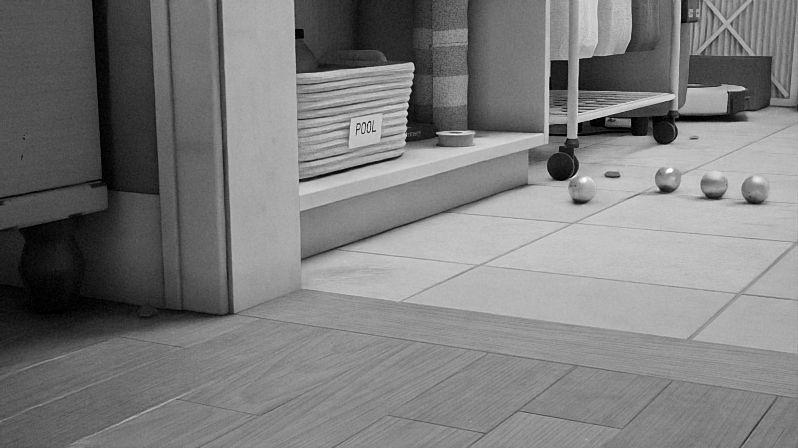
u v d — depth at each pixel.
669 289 1.245
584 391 0.918
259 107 1.170
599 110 2.148
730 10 3.522
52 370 0.986
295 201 1.239
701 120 3.067
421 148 1.761
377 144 1.576
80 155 1.153
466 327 1.105
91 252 1.223
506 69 1.971
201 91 1.119
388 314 1.154
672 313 1.148
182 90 1.130
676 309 1.163
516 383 0.940
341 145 1.489
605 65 2.658
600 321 1.121
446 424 0.849
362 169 1.538
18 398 0.915
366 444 0.812
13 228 1.077
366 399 0.905
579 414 0.867
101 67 1.195
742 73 3.305
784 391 0.913
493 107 1.994
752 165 2.199
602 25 2.197
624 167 2.189
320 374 0.968
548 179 2.046
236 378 0.959
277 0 1.182
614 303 1.188
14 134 1.077
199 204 1.143
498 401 0.897
